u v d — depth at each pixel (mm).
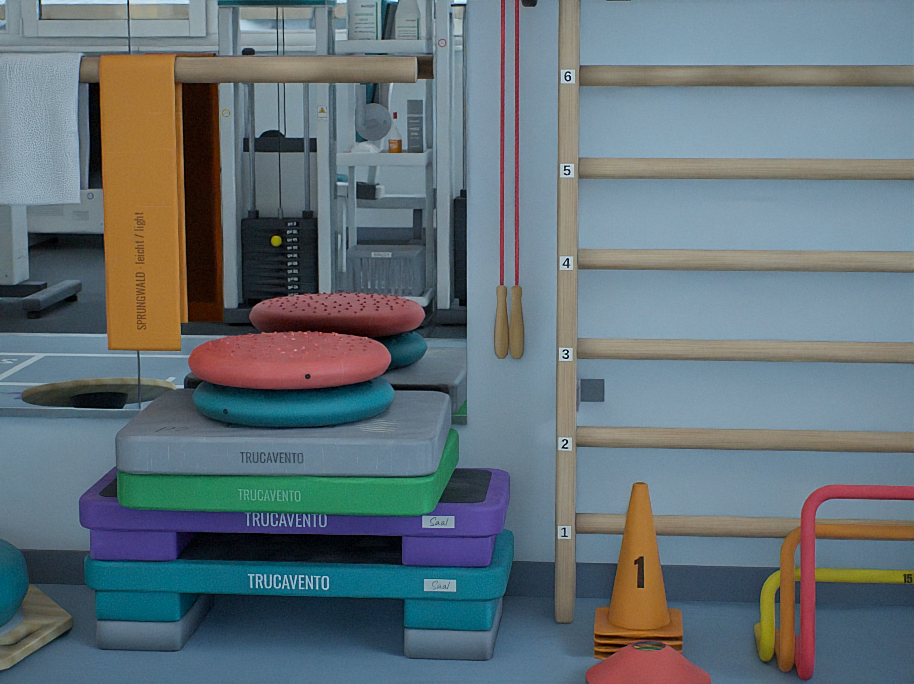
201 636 3123
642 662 2832
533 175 3229
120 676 2929
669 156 3202
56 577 3422
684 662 2858
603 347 3143
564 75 3034
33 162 3130
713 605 3287
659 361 3260
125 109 3102
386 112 3220
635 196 3218
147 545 3011
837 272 3206
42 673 2944
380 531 2967
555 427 3296
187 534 3098
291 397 2936
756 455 3270
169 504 2917
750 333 3237
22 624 3104
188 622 3095
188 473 2896
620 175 3098
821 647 3061
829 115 3166
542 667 2967
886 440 3123
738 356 3124
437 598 2977
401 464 2871
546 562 3334
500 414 3301
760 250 3105
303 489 2889
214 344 3056
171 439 2889
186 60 3090
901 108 3153
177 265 3136
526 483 3317
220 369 2931
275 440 2879
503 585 2989
